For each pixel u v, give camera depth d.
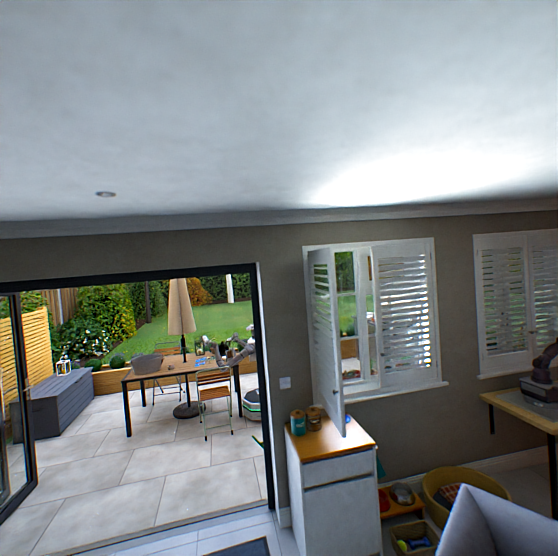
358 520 2.002
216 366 4.047
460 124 0.907
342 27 0.489
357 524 2.001
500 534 1.518
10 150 0.852
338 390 1.849
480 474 2.487
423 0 0.452
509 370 2.750
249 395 4.162
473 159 1.280
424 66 0.609
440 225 2.587
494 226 2.699
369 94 0.696
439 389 2.619
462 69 0.631
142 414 4.381
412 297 2.561
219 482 2.878
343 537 1.983
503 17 0.500
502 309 2.736
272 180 1.369
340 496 1.973
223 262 2.222
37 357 4.640
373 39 0.521
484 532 1.505
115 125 0.749
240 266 2.425
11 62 0.516
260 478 2.888
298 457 1.934
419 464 2.594
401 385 2.544
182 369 4.034
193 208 1.864
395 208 2.415
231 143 0.916
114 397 5.067
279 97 0.679
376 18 0.477
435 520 2.262
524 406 2.397
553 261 3.114
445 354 2.624
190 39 0.489
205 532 2.356
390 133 0.932
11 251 1.949
